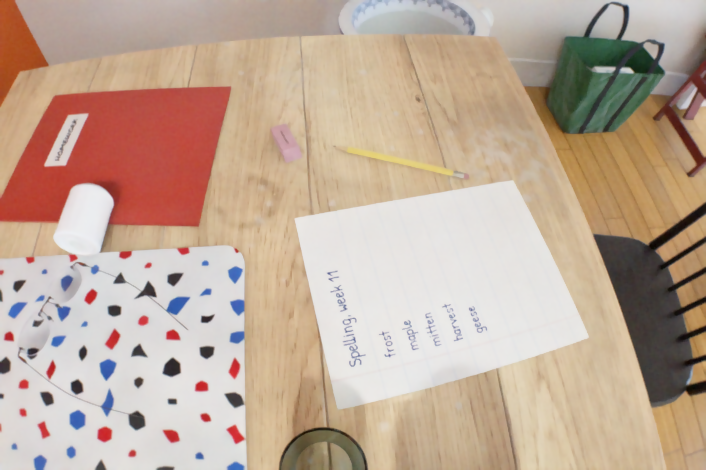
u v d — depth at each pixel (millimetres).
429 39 678
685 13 1410
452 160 539
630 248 831
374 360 407
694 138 1663
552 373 398
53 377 382
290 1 1385
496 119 581
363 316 430
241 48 657
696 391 645
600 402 381
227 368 397
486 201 505
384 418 379
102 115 574
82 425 360
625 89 1404
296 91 601
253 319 427
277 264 460
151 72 629
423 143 553
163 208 490
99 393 378
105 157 531
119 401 375
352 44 664
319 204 500
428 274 455
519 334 420
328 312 432
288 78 616
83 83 620
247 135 556
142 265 451
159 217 484
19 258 451
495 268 459
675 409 1053
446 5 1199
